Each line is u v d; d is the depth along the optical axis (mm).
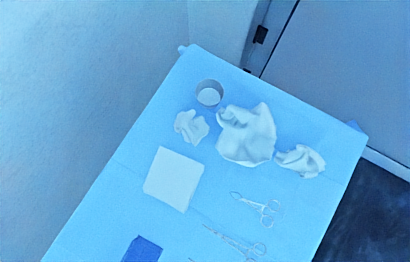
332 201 591
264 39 1147
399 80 983
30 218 1010
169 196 585
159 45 1211
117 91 1089
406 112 1111
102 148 1253
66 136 933
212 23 1275
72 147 1008
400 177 1614
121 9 831
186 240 586
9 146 717
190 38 1506
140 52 1087
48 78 712
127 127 1391
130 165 621
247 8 1065
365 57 973
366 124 1339
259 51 1256
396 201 1584
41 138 818
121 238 589
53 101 777
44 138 831
